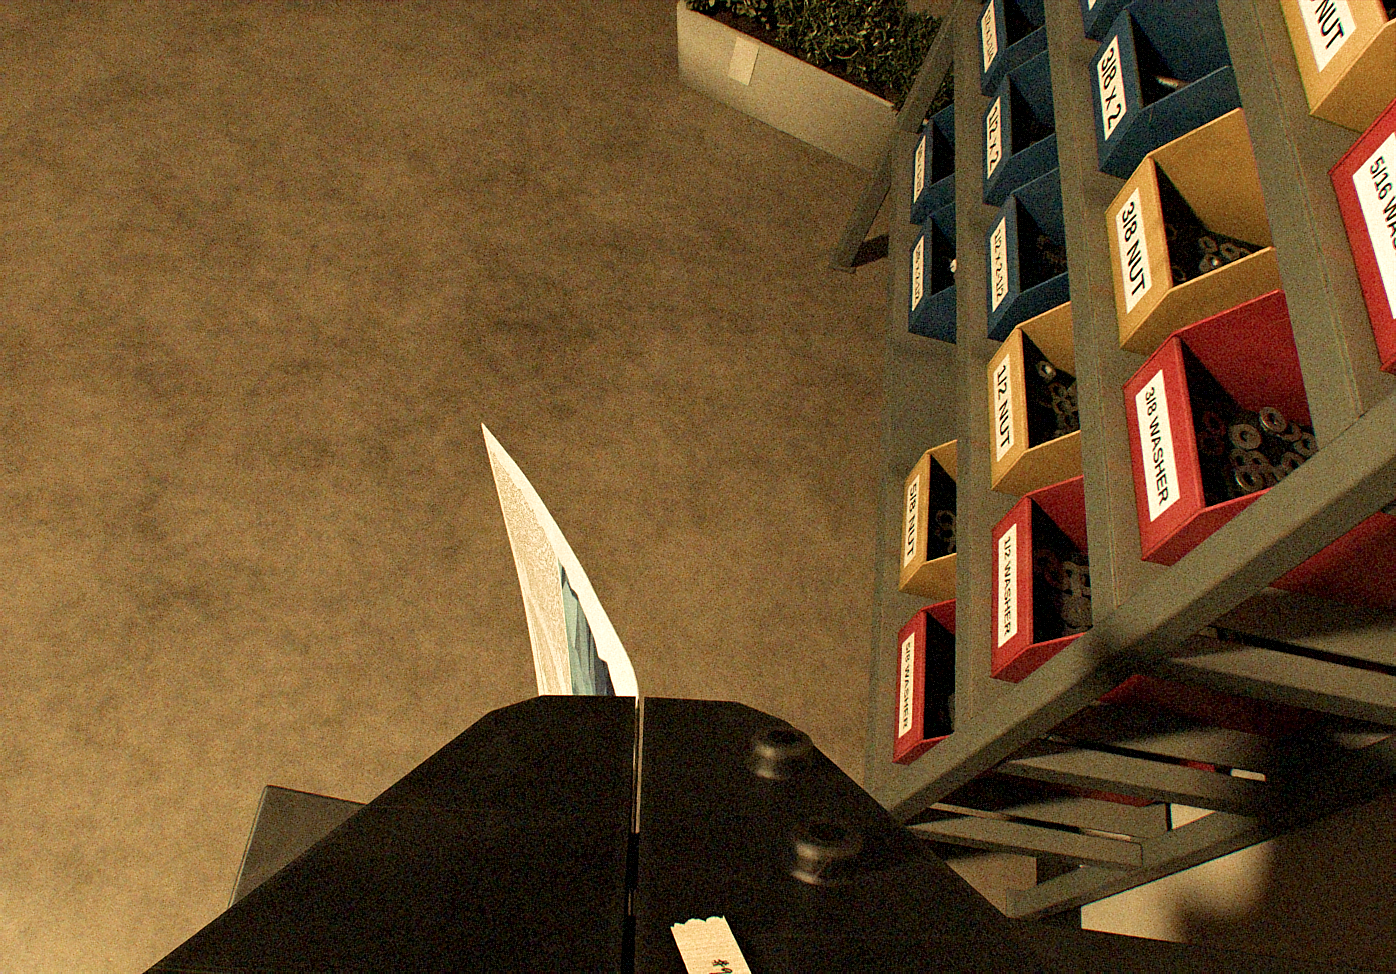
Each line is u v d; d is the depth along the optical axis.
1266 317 0.701
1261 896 0.959
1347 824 0.877
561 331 1.627
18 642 1.248
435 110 1.795
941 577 1.137
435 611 1.376
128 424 1.411
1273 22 0.661
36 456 1.363
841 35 1.742
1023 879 1.360
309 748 1.262
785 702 1.413
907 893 0.086
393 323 1.573
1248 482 0.733
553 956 0.076
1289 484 0.541
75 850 1.154
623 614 1.427
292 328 1.534
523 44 1.917
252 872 0.385
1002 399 1.003
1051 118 1.232
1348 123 0.616
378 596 1.370
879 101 1.790
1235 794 0.894
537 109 1.843
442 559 1.412
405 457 1.472
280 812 0.397
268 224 1.613
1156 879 1.122
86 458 1.376
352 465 1.450
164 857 1.171
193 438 1.421
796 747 0.104
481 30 1.913
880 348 1.738
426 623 1.366
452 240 1.668
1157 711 0.907
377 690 1.312
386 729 1.292
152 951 1.123
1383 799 0.845
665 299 1.697
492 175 1.750
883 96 1.829
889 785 1.013
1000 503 0.985
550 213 1.735
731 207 1.822
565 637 0.233
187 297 1.523
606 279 1.692
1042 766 0.872
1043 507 0.923
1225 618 0.702
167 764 1.219
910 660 1.093
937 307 1.315
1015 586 0.888
